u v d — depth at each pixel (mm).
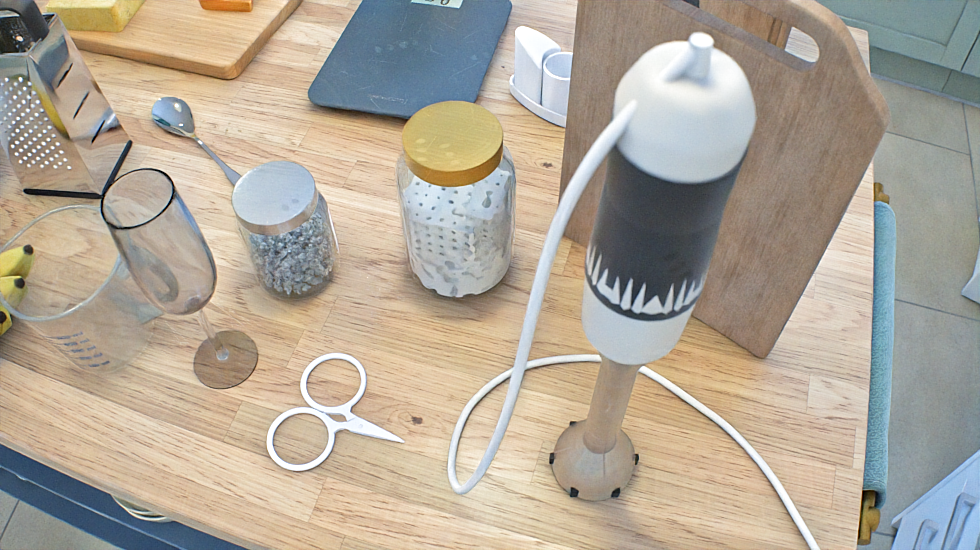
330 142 808
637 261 347
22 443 608
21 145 710
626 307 374
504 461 613
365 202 761
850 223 754
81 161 721
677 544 574
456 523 583
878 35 2079
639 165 304
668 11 485
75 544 1433
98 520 1309
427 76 840
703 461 613
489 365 661
